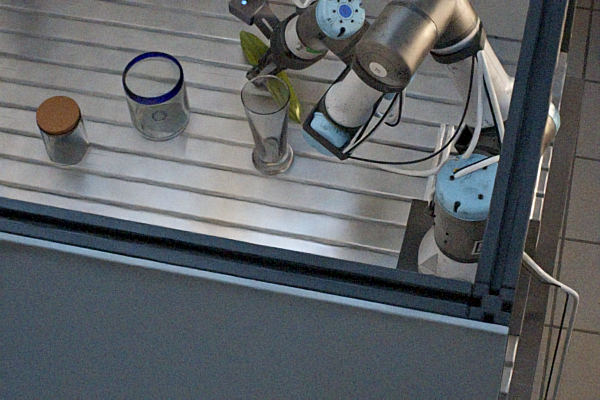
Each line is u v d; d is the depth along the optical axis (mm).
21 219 1096
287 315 1073
